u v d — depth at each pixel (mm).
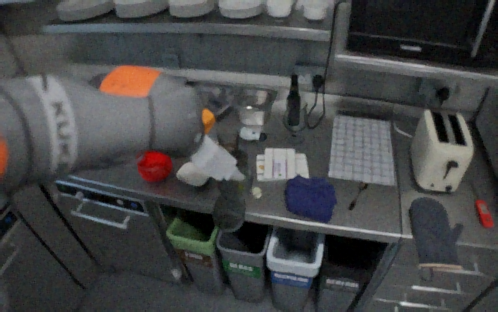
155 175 1140
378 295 1281
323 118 1426
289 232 1879
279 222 1069
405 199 1080
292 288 1449
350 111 1456
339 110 1464
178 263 1611
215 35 1408
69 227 2121
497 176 1058
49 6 1485
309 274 1288
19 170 314
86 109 385
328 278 1330
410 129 1352
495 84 820
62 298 1559
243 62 1467
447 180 1039
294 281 1390
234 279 1541
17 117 307
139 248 1496
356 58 890
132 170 1238
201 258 1466
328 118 1425
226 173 718
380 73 1336
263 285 1585
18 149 305
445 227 956
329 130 1365
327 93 1461
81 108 380
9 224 1207
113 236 1489
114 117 410
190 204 1123
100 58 1636
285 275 1366
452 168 1004
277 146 1306
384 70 891
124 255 1610
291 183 1079
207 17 1105
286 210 1077
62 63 1720
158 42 1495
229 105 654
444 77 853
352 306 1654
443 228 952
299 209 1035
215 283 1653
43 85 351
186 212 1554
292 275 1352
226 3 1096
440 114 1119
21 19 1576
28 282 1322
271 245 1340
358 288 1340
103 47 1584
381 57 889
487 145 1164
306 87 1475
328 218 1019
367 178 1159
